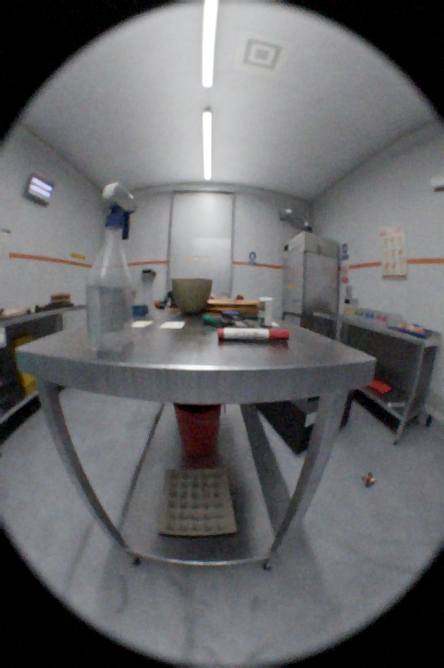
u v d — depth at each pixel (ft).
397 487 1.713
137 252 10.306
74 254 6.956
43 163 2.372
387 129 2.179
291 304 10.092
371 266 6.153
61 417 0.770
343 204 7.442
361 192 5.793
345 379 0.698
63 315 6.567
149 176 8.355
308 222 9.842
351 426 4.138
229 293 11.198
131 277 10.525
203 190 9.950
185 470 2.277
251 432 4.406
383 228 4.931
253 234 10.956
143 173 7.900
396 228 4.185
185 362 0.648
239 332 0.998
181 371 0.609
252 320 1.920
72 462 0.774
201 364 0.639
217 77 2.656
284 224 11.025
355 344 7.571
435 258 2.510
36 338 4.480
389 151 3.032
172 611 0.589
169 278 10.745
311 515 2.044
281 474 3.056
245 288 11.480
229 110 4.268
